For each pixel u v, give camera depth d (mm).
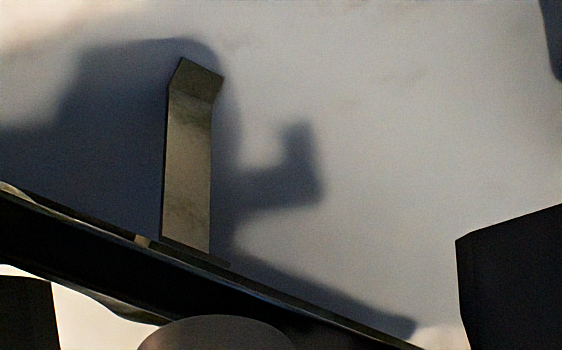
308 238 287
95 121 263
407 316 302
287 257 286
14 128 257
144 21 261
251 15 269
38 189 262
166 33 263
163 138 269
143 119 266
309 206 285
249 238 282
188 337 72
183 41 265
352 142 285
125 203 270
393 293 299
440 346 307
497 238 144
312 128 280
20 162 260
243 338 72
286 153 280
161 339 74
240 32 269
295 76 276
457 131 293
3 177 259
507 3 289
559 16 295
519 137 300
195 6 264
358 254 293
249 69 272
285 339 78
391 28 281
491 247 146
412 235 296
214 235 279
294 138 280
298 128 279
